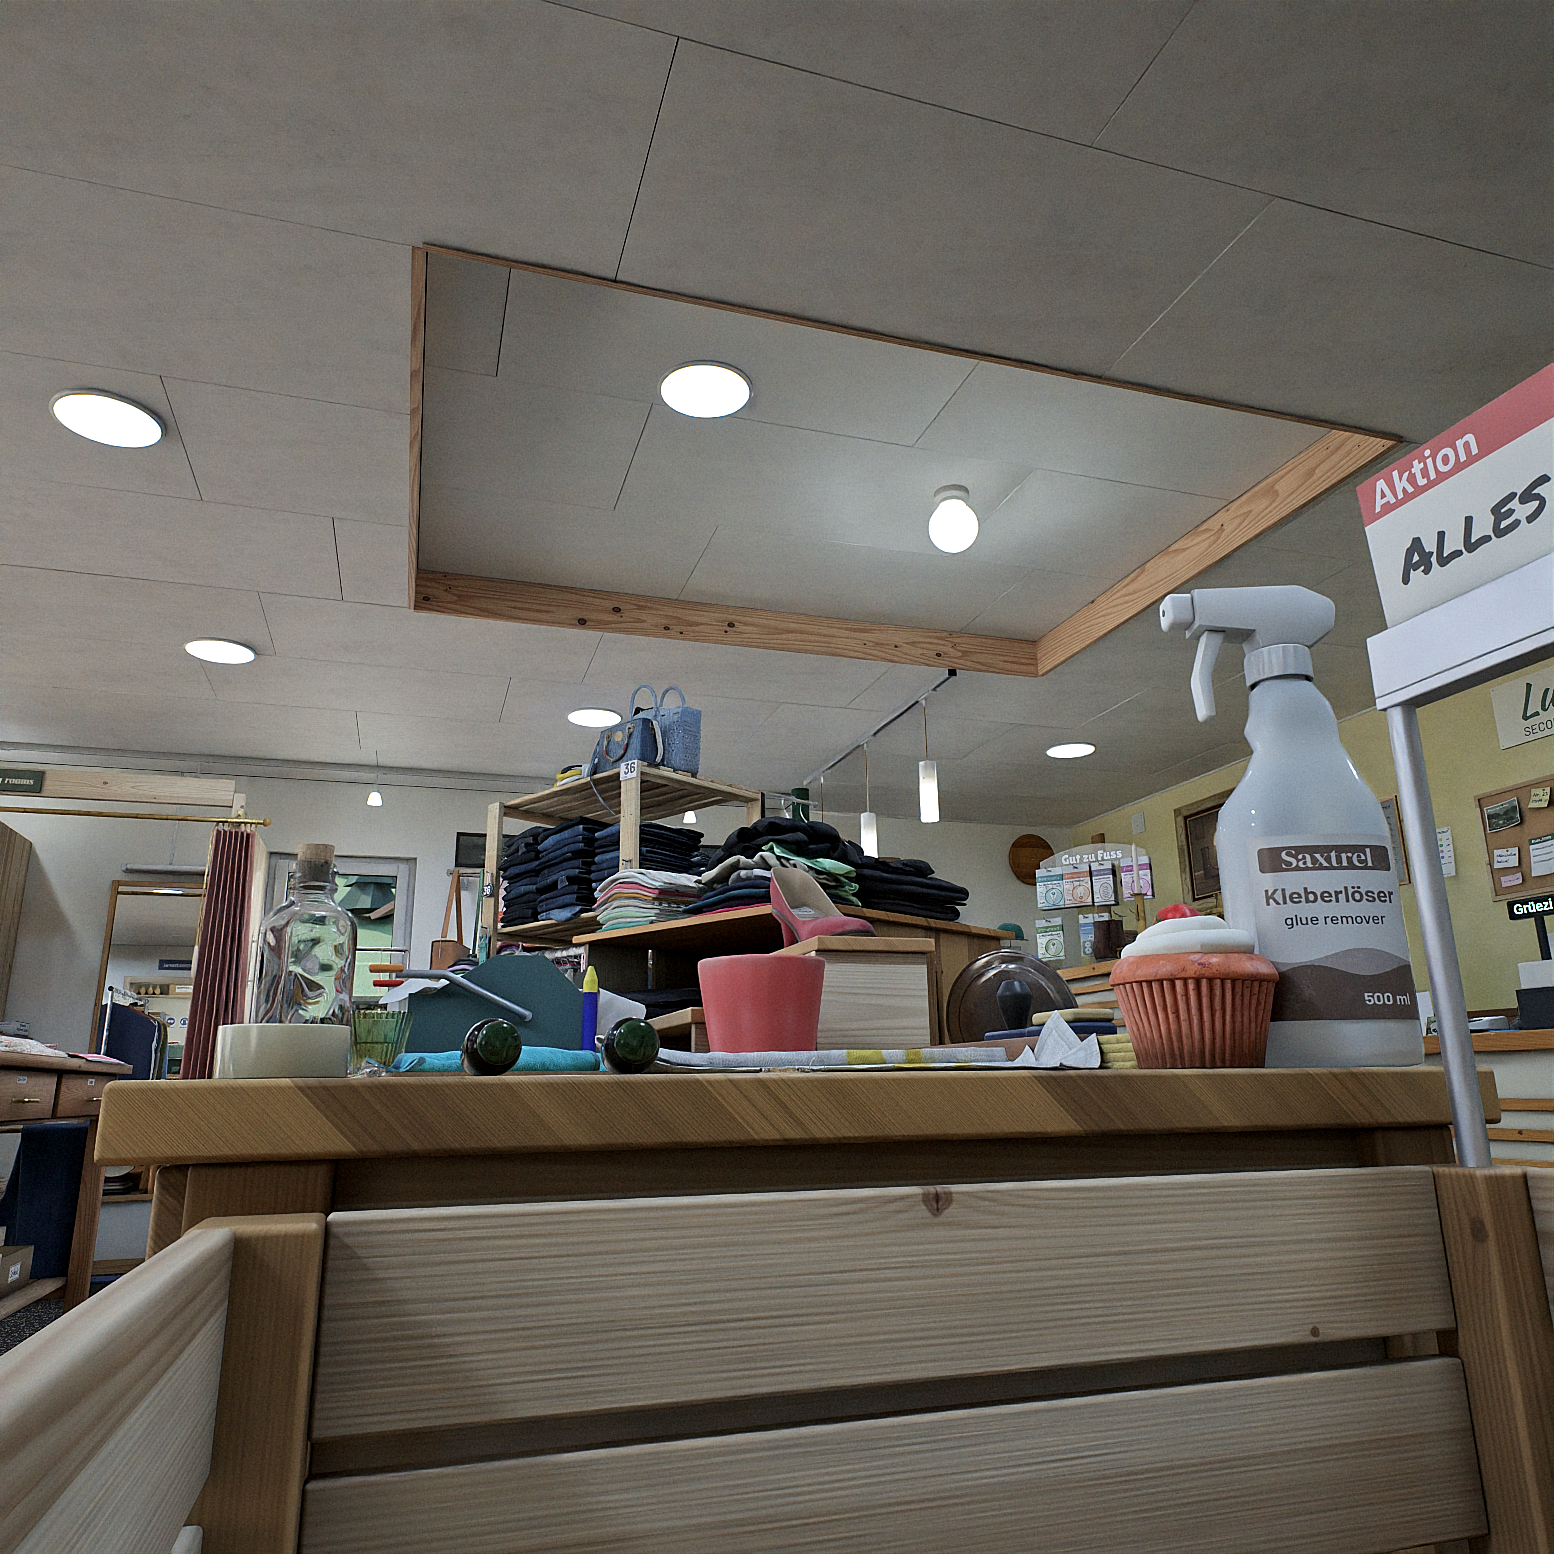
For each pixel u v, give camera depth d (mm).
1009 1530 385
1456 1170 466
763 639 4444
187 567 3715
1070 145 2096
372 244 2315
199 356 2656
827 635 4536
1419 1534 431
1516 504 474
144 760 5822
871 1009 1048
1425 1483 437
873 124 2043
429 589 4083
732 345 2882
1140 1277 422
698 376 2988
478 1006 1048
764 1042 892
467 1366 348
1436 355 2721
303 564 3705
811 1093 431
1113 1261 421
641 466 3432
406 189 2175
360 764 5961
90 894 5779
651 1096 413
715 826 6894
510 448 3330
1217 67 1940
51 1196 3637
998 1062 478
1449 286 2485
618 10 1822
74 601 3955
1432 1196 471
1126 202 2234
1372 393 2866
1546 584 455
